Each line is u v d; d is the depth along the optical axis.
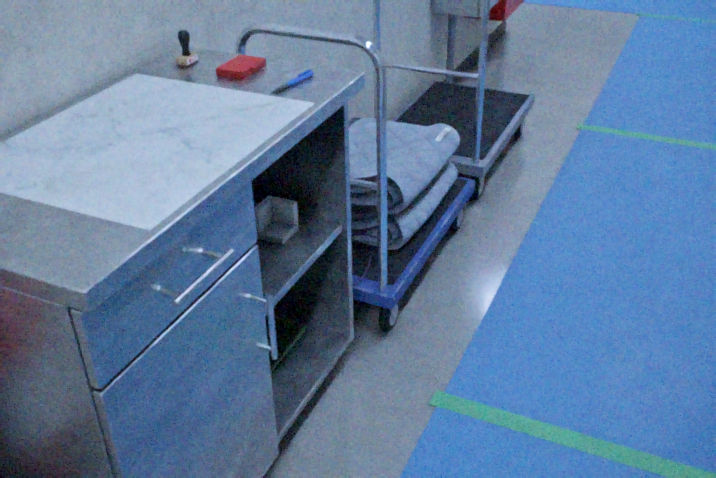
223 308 1.308
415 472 1.738
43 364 1.077
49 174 1.217
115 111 1.429
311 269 1.905
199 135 1.332
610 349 2.081
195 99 1.472
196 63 1.650
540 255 2.473
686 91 3.626
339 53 2.522
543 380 1.983
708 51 4.095
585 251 2.488
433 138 2.331
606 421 1.859
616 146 3.139
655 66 3.917
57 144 1.311
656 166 2.984
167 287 1.144
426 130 2.393
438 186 2.367
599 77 3.809
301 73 1.544
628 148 3.122
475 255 2.485
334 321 1.962
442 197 2.396
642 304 2.246
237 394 1.422
